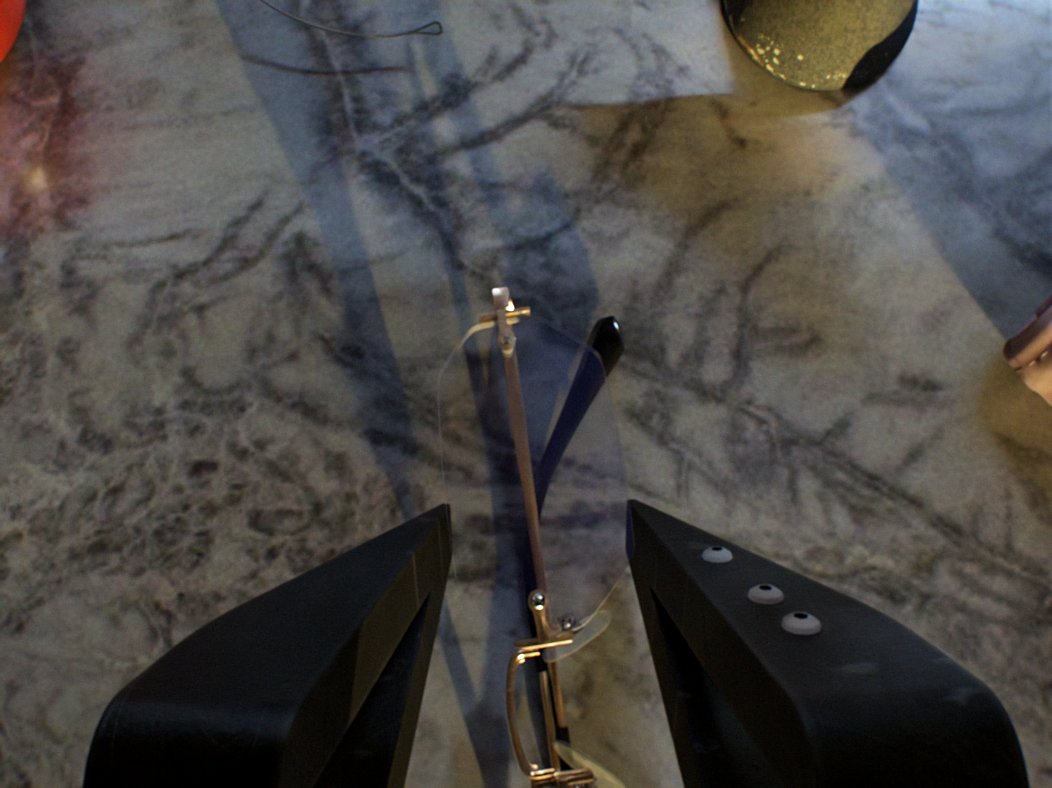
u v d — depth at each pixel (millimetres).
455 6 183
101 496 157
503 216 168
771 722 76
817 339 157
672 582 112
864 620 85
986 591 142
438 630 147
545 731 141
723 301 160
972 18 173
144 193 175
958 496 147
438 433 156
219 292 167
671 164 169
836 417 152
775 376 155
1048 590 142
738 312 159
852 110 169
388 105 177
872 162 166
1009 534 145
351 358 162
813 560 146
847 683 72
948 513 146
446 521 140
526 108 174
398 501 153
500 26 180
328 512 154
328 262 168
